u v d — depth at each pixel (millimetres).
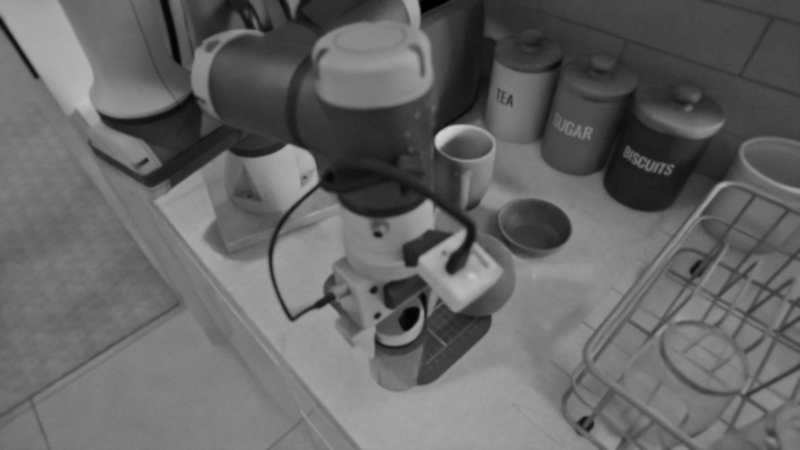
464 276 259
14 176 2118
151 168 422
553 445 414
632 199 605
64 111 830
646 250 567
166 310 1582
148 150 417
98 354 1472
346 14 314
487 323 498
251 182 583
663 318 473
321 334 498
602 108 581
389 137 236
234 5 641
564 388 448
